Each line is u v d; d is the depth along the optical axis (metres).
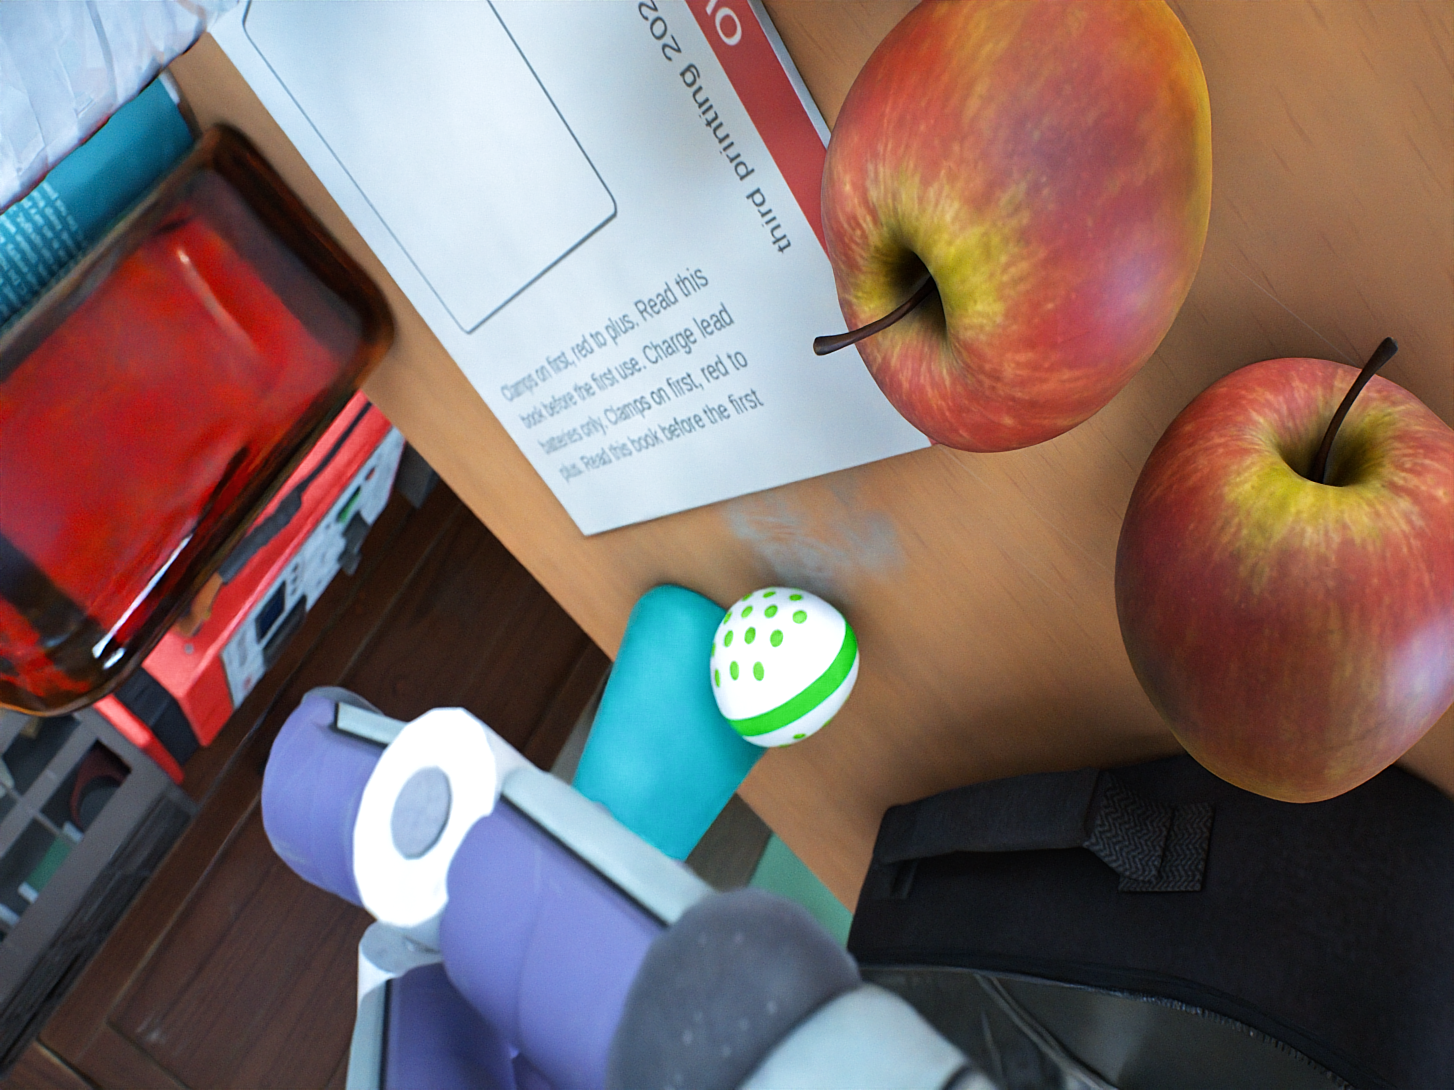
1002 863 0.312
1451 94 0.140
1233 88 0.156
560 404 0.341
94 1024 1.480
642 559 0.392
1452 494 0.142
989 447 0.153
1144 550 0.165
